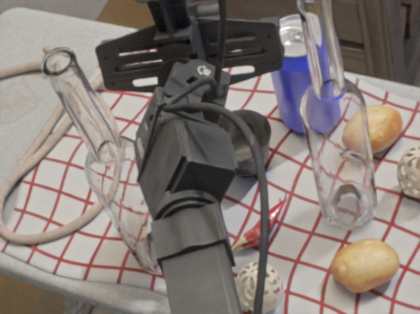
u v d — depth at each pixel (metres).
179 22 0.802
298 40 1.007
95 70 1.208
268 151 1.048
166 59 0.807
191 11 0.892
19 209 1.113
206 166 0.660
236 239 1.034
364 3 1.734
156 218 0.673
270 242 1.024
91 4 1.798
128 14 1.921
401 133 1.064
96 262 1.053
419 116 1.071
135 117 1.154
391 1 1.733
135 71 0.855
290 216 1.036
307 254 1.007
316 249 1.008
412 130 1.063
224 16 0.712
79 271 1.051
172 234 0.657
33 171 1.140
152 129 0.711
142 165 0.725
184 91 0.710
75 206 1.101
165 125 0.702
